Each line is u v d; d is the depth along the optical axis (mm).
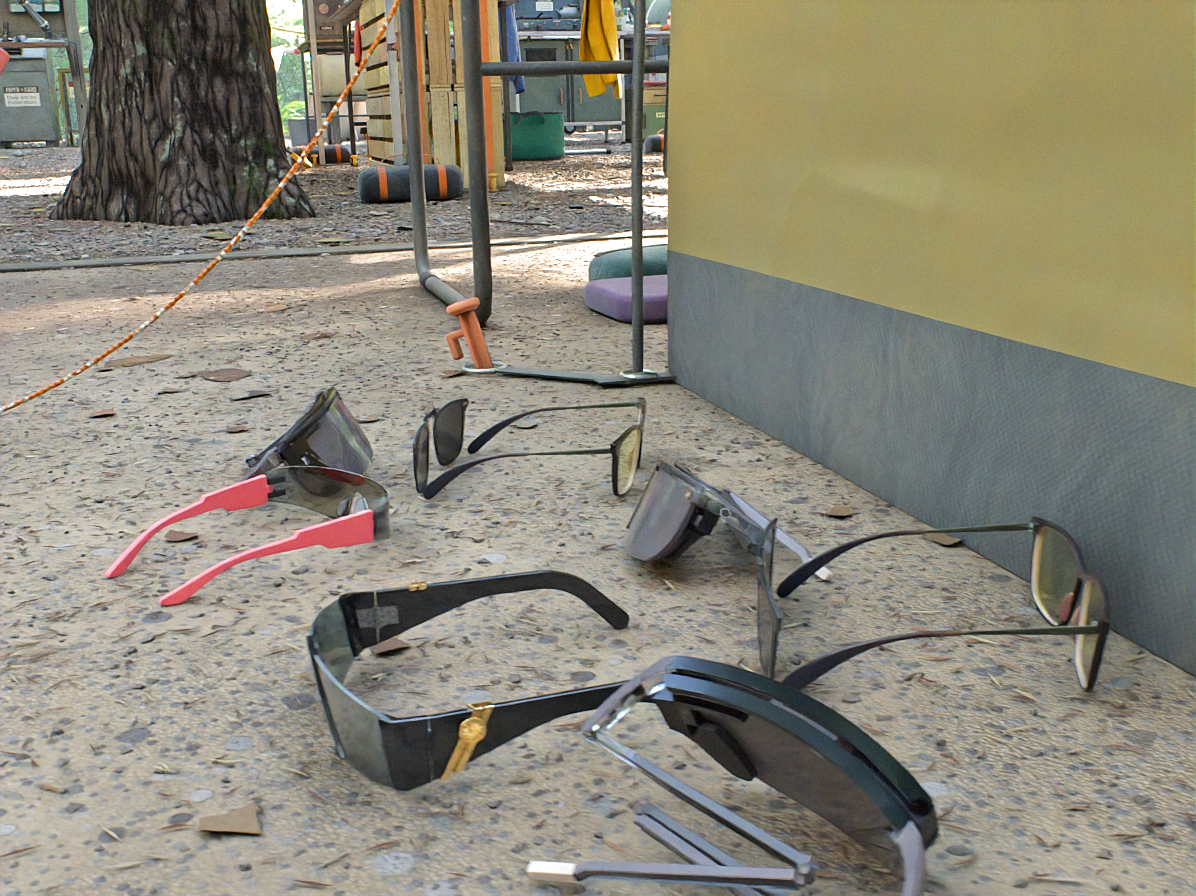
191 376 1307
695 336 1158
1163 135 613
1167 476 598
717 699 442
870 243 863
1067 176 677
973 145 757
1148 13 619
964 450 754
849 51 882
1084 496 652
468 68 1439
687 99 1138
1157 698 557
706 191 1113
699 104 1117
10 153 11519
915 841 382
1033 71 703
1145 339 617
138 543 750
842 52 892
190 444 1033
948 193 778
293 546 719
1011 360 713
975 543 741
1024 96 711
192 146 3255
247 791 497
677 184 1169
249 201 3349
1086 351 655
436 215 3338
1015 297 712
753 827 406
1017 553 703
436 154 4176
